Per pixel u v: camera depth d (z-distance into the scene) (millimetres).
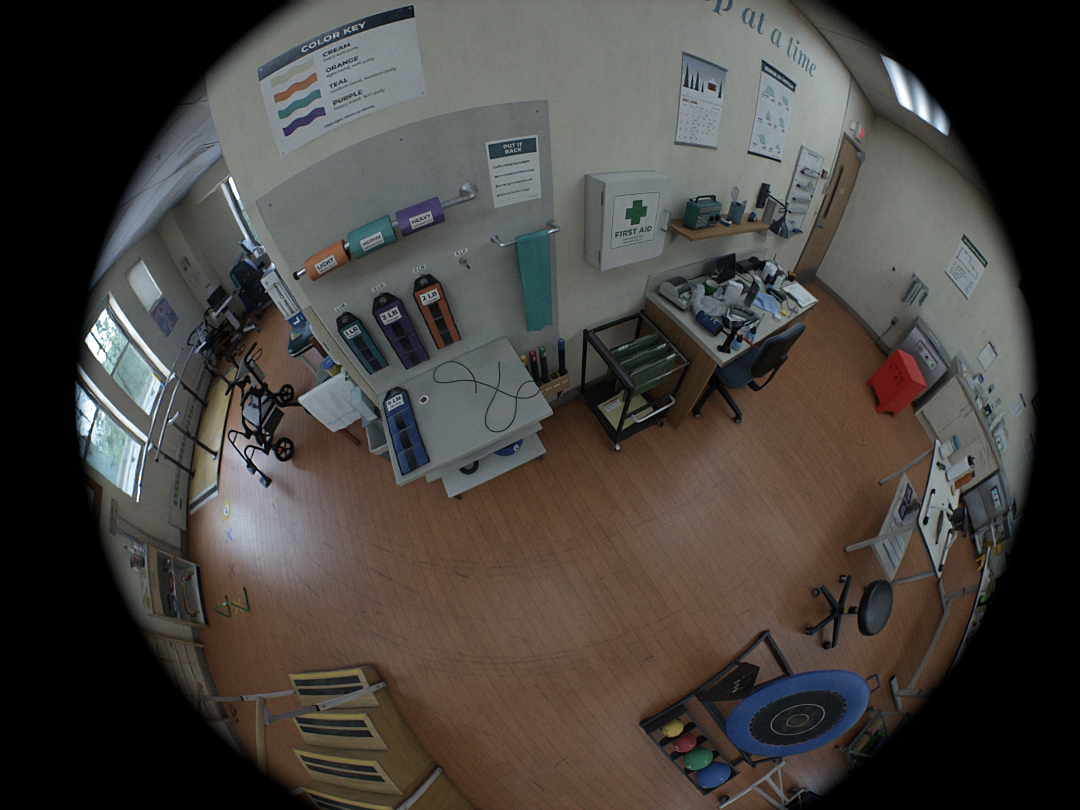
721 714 797
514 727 894
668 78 609
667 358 1379
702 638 1151
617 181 830
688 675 1029
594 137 769
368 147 483
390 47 272
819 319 2561
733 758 554
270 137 281
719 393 2043
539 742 830
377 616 1242
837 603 976
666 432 1892
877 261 1919
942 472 726
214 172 1167
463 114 538
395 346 996
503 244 886
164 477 1112
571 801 503
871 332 2420
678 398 1736
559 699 1012
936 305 1269
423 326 1050
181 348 1675
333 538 1499
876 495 1405
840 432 1770
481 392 1142
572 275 1253
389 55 293
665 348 1456
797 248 2107
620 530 1563
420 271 877
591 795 535
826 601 1085
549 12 320
